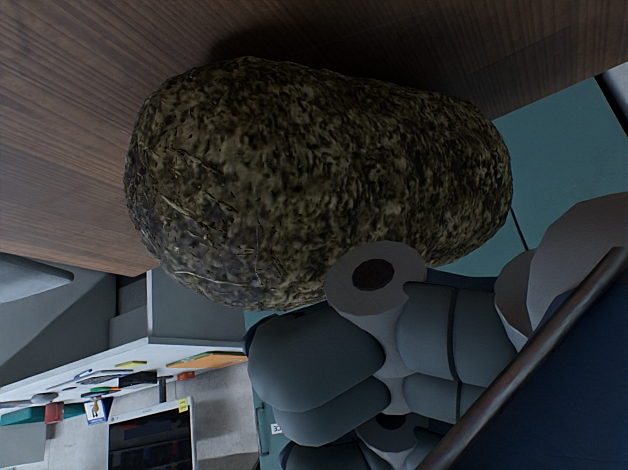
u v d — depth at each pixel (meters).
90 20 0.146
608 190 1.047
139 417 1.934
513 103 0.234
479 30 0.181
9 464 2.331
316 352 0.094
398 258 0.103
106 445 2.371
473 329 0.084
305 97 0.138
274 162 0.124
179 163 0.127
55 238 0.280
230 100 0.131
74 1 0.139
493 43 0.190
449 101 0.178
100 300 2.542
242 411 1.992
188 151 0.127
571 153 1.111
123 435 1.954
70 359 2.274
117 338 2.469
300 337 0.096
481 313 0.084
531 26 0.184
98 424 2.447
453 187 0.161
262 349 0.097
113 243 0.302
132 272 0.357
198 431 2.086
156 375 1.856
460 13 0.171
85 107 0.181
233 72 0.140
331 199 0.131
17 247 0.282
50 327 2.243
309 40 0.170
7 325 2.074
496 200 0.176
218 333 1.646
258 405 1.375
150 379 1.809
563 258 0.053
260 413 1.364
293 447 0.137
